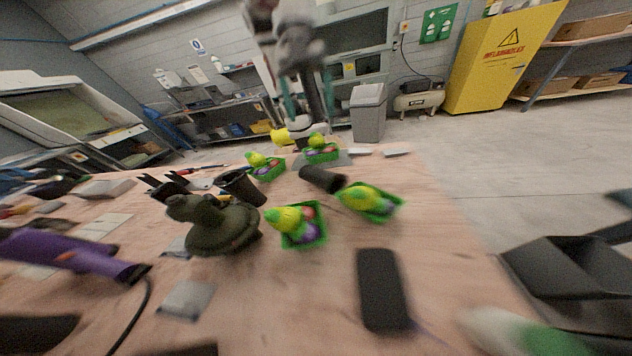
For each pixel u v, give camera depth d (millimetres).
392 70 2386
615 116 1729
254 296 248
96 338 242
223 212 296
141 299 277
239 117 3240
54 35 2306
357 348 185
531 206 1100
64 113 2242
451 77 2329
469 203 1207
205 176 610
